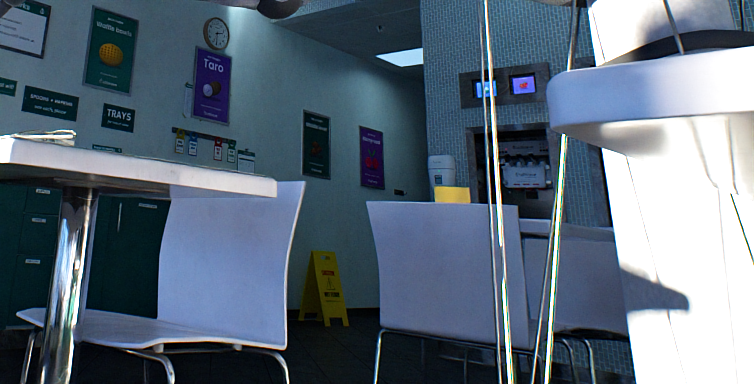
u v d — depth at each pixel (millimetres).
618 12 1188
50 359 1188
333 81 6921
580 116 402
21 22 4505
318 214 6282
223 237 1630
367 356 4109
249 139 5842
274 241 1505
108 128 4826
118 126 4876
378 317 6549
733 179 580
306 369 3526
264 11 1460
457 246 1826
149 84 5184
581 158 4053
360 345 4554
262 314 1458
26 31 4517
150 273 4117
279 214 1539
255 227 1576
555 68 4318
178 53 5470
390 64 7515
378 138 7263
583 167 4030
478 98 4609
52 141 1110
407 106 7865
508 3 4682
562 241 2515
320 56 6855
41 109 4465
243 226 1606
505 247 1759
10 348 3465
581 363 3749
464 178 4552
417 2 5596
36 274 3599
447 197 2357
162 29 5404
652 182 1058
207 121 5534
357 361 3899
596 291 2335
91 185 1231
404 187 7436
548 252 1229
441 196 2366
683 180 993
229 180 1205
